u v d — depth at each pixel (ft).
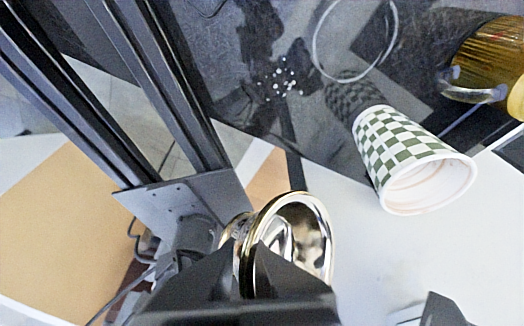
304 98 0.903
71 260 3.464
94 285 3.858
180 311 0.195
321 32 0.742
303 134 1.022
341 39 0.759
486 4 0.704
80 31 0.714
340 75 0.843
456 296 0.834
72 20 0.693
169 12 0.689
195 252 0.976
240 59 0.792
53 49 0.728
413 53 0.797
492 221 0.820
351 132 1.024
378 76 0.850
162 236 1.289
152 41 0.626
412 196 0.819
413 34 0.755
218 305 0.206
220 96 0.884
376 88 0.883
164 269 0.835
